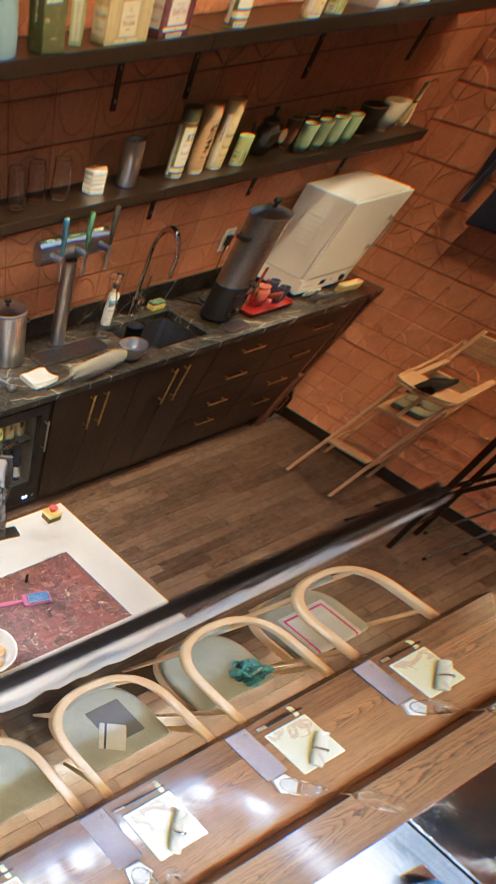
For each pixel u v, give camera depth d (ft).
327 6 3.516
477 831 3.643
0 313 4.770
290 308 6.129
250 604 7.260
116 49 3.105
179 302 6.169
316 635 5.419
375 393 7.711
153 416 6.904
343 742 3.868
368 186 5.304
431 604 7.291
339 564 7.635
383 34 4.234
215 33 3.280
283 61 4.065
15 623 4.226
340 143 4.739
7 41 2.853
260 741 3.865
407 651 4.270
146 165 4.389
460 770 3.633
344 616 5.554
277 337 6.353
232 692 5.089
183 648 4.569
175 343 6.305
